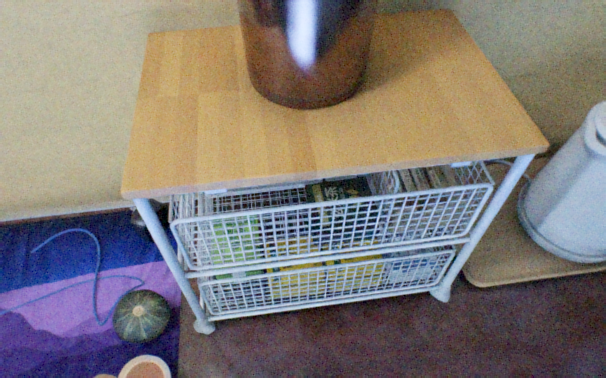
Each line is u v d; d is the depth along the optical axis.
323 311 0.602
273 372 0.550
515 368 0.550
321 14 0.313
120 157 0.664
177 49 0.457
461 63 0.435
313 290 0.578
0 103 0.556
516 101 0.396
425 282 0.586
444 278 0.585
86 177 0.689
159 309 0.553
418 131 0.371
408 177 0.466
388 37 0.468
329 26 0.322
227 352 0.567
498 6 0.545
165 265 0.651
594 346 0.567
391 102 0.396
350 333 0.582
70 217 0.710
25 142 0.613
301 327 0.588
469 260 0.645
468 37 0.466
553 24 0.580
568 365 0.552
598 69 0.658
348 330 0.584
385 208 0.465
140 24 0.497
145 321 0.538
